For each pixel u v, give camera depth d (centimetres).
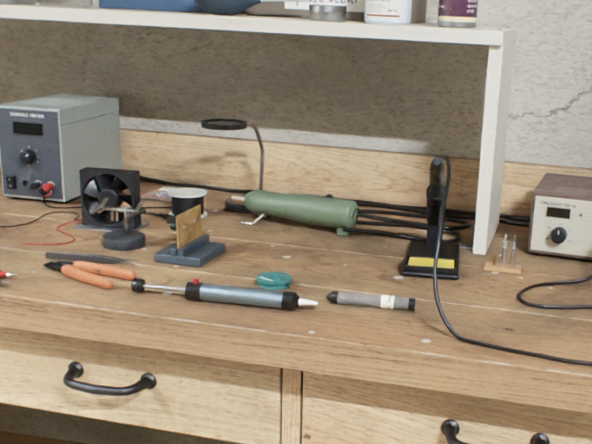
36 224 124.4
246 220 131.8
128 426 174.3
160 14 120.5
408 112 142.9
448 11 114.2
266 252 116.0
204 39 148.2
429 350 85.9
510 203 139.8
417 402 93.1
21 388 105.8
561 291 105.5
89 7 134.8
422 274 108.0
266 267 109.6
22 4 131.5
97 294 97.3
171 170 153.2
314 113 147.0
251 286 102.2
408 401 93.3
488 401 91.0
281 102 147.9
